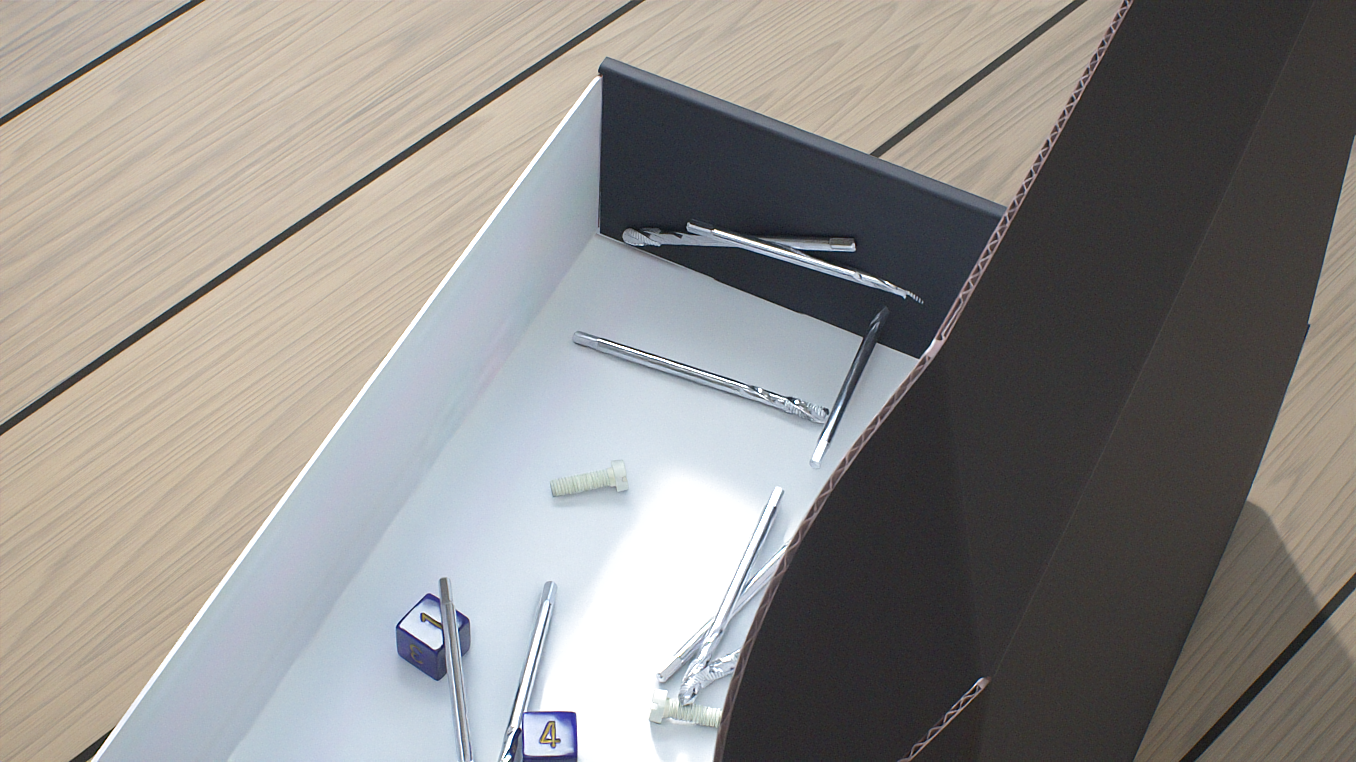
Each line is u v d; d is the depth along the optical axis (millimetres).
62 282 842
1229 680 767
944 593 359
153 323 833
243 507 786
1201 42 418
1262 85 463
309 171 882
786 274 834
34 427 801
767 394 815
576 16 942
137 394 813
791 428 814
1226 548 800
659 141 816
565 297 843
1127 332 413
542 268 824
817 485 800
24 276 842
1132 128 391
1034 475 382
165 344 827
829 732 351
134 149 884
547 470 798
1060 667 460
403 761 728
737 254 838
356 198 875
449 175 885
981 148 910
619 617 764
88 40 919
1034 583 395
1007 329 355
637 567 776
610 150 830
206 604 670
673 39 937
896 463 335
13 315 831
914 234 794
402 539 777
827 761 354
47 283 841
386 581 767
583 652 755
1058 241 368
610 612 765
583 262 854
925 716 371
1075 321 384
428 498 788
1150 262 417
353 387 820
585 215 845
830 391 824
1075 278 380
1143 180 402
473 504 788
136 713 650
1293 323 692
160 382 817
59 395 810
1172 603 629
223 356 825
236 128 894
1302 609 786
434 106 906
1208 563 691
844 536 332
